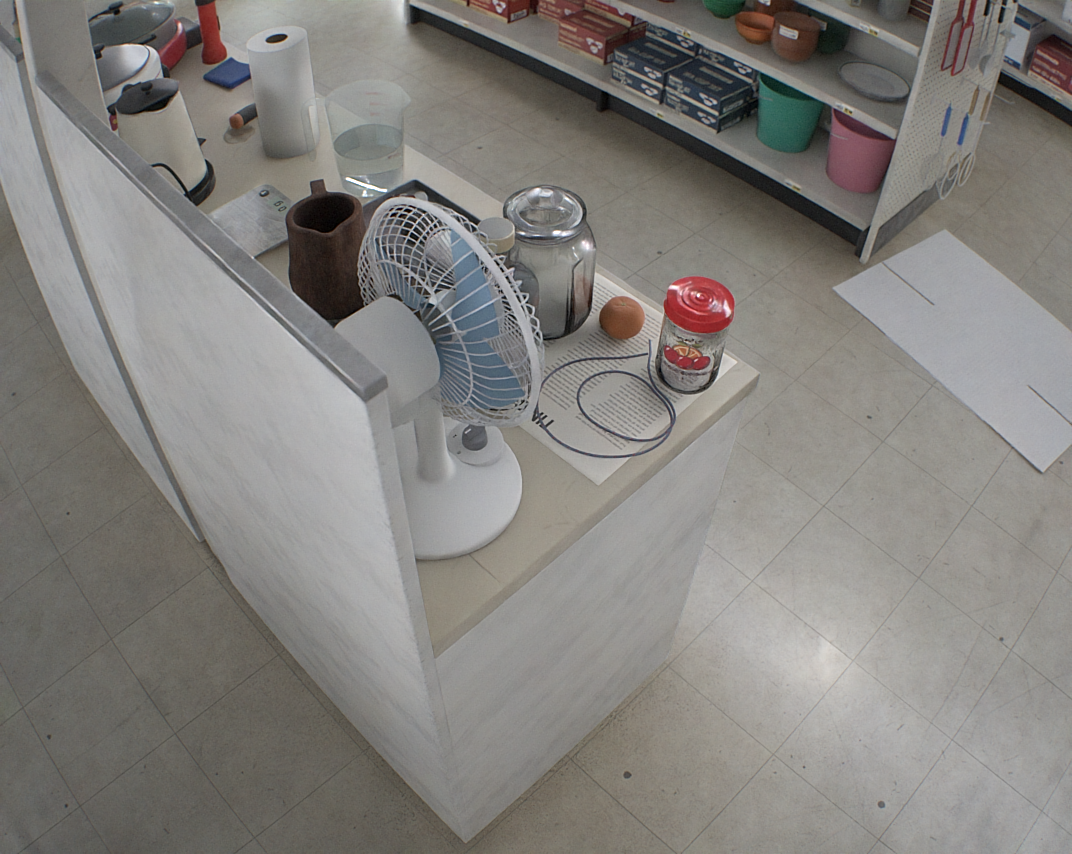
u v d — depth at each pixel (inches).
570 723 65.00
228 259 28.00
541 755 64.67
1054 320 106.61
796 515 86.17
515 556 41.24
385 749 65.02
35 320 100.86
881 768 69.71
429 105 132.21
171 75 70.92
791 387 96.90
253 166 60.78
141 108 51.07
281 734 70.28
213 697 71.89
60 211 50.98
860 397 96.38
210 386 39.36
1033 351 102.46
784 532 84.88
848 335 102.59
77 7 38.94
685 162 123.94
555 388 47.82
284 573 52.10
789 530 85.04
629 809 67.63
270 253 54.44
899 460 90.93
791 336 102.00
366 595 38.41
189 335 37.26
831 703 73.67
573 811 67.42
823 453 91.19
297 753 69.32
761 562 82.69
